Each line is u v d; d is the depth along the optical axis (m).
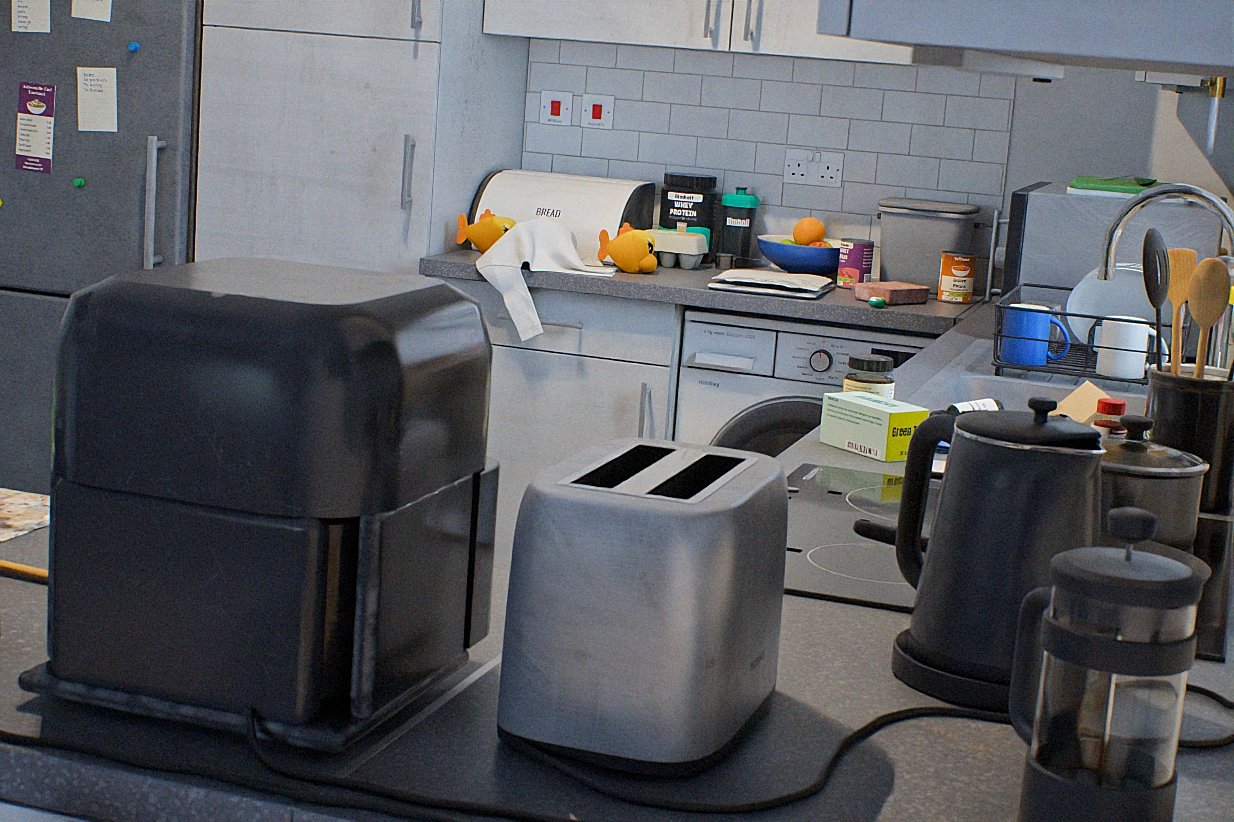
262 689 1.334
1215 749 1.497
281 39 4.476
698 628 1.327
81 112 4.622
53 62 4.627
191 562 1.337
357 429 1.309
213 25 4.548
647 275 4.396
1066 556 1.280
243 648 1.334
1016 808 1.345
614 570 1.326
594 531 1.330
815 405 4.227
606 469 1.461
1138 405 3.195
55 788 1.307
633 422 4.349
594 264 4.515
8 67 4.668
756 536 1.402
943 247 4.419
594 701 1.342
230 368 1.304
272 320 1.306
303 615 1.317
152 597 1.351
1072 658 1.251
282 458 1.302
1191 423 2.331
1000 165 4.574
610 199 4.588
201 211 4.608
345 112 4.454
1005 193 4.590
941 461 2.461
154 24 4.528
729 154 4.774
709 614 1.332
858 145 4.671
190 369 1.312
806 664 1.634
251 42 4.501
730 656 1.368
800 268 4.516
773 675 1.510
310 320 1.306
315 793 1.278
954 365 3.361
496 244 4.364
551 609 1.344
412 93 4.395
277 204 4.543
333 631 1.361
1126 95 4.470
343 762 1.337
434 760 1.354
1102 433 2.453
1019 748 1.467
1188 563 1.924
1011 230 3.689
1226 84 3.782
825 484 2.314
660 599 1.320
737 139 4.762
